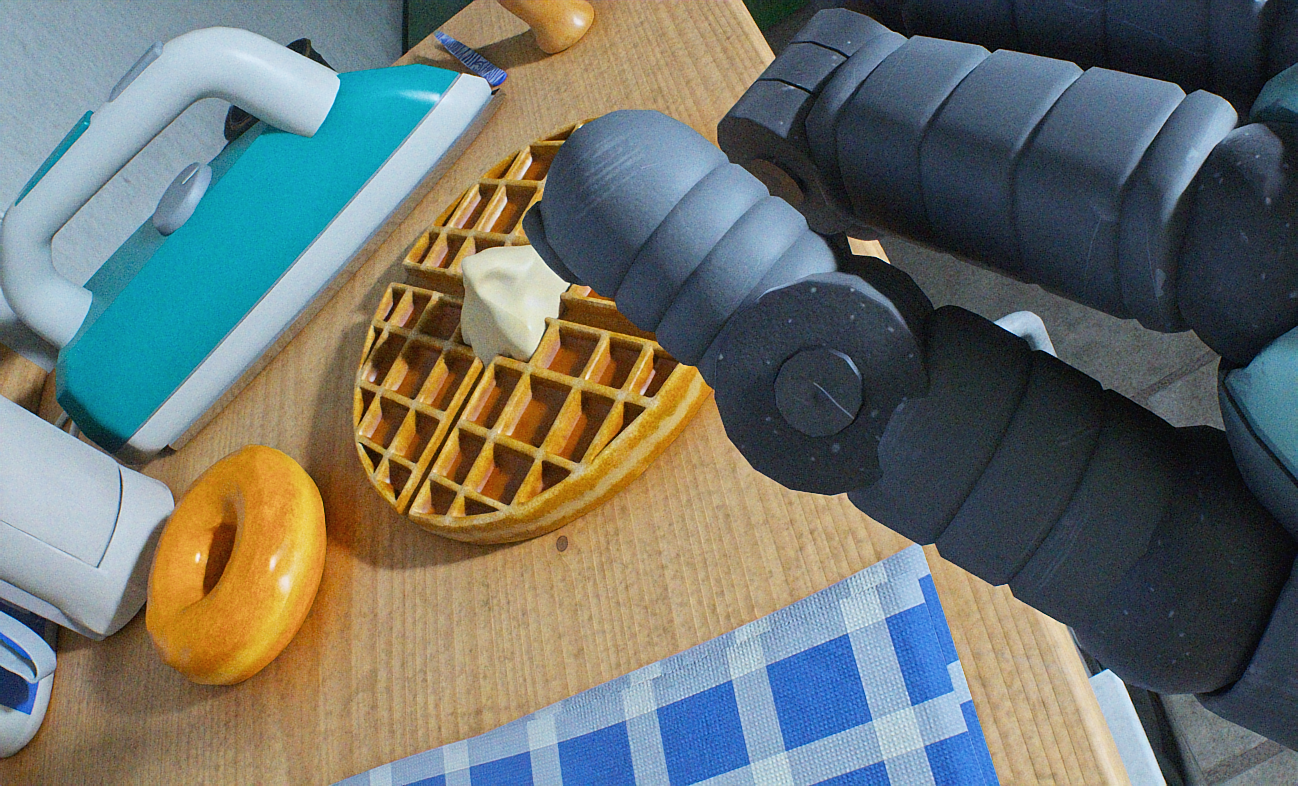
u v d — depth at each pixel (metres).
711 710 0.244
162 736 0.377
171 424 0.475
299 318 0.464
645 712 0.254
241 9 1.301
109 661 0.432
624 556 0.290
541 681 0.283
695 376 0.293
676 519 0.286
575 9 0.451
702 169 0.076
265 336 0.466
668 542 0.283
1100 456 0.067
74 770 0.407
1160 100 0.061
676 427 0.296
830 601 0.243
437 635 0.316
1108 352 1.169
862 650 0.230
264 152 0.431
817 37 0.086
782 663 0.240
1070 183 0.062
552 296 0.338
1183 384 1.088
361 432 0.368
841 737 0.221
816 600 0.246
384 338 0.391
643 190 0.075
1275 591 0.062
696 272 0.074
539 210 0.082
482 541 0.318
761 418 0.074
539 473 0.304
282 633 0.341
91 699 0.427
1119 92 0.063
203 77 0.395
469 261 0.333
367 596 0.345
